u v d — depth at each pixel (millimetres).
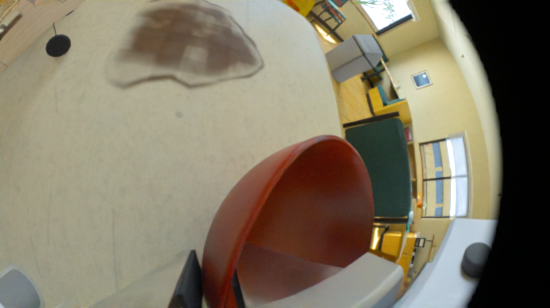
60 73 70
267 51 141
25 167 58
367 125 374
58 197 69
